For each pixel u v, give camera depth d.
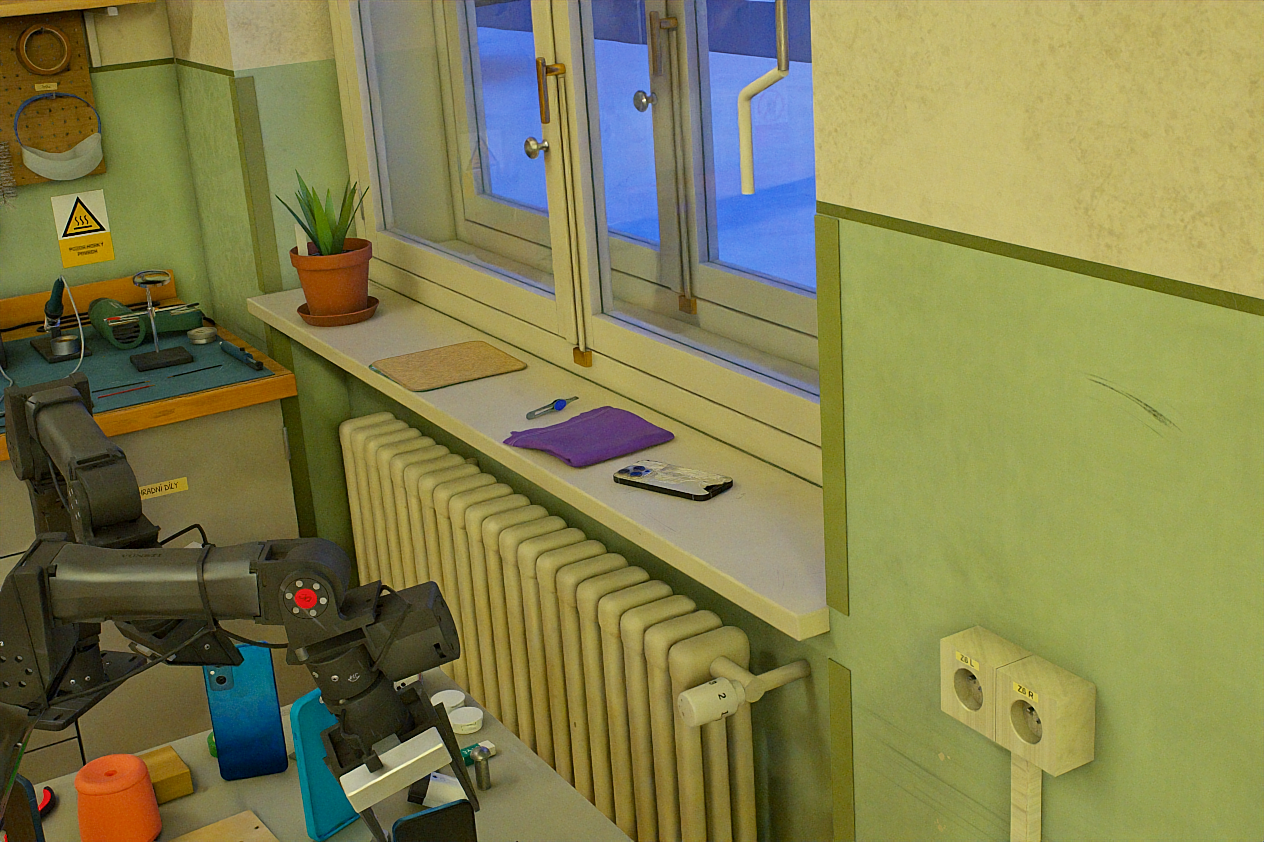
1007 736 1.429
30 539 2.775
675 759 2.147
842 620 1.694
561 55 2.365
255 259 3.196
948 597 1.531
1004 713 1.425
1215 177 1.158
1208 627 1.258
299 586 1.346
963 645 1.467
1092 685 1.382
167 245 3.475
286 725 1.961
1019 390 1.384
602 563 2.309
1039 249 1.326
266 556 1.365
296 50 3.108
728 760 2.149
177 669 2.970
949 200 1.407
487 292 2.774
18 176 3.265
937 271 1.441
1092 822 1.425
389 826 1.736
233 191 3.230
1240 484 1.200
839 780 1.765
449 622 1.415
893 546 1.589
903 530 1.569
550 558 2.338
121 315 3.071
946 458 1.488
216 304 3.523
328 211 2.968
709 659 2.046
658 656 2.088
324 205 3.212
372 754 1.359
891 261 1.494
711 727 2.090
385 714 1.417
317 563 1.350
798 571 1.799
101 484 1.636
